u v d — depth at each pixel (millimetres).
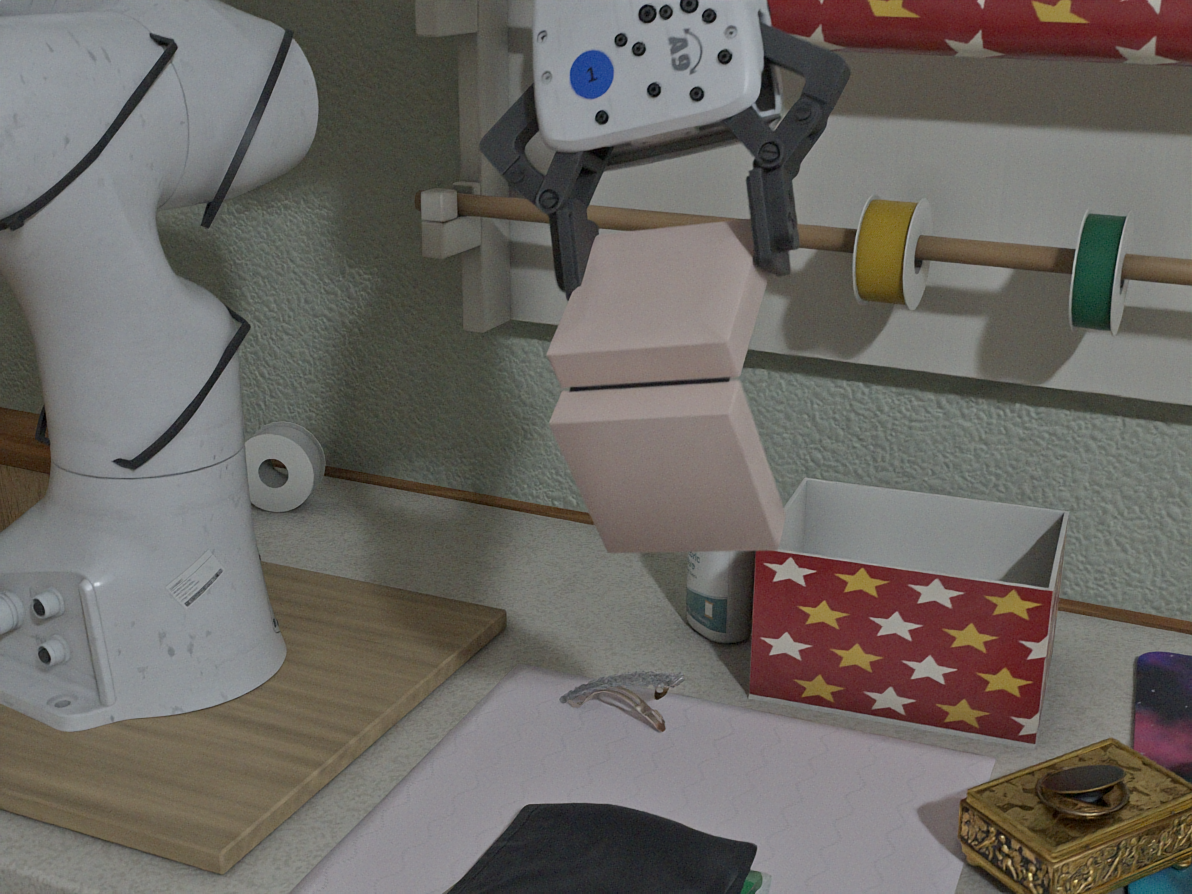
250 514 918
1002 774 855
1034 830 724
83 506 860
